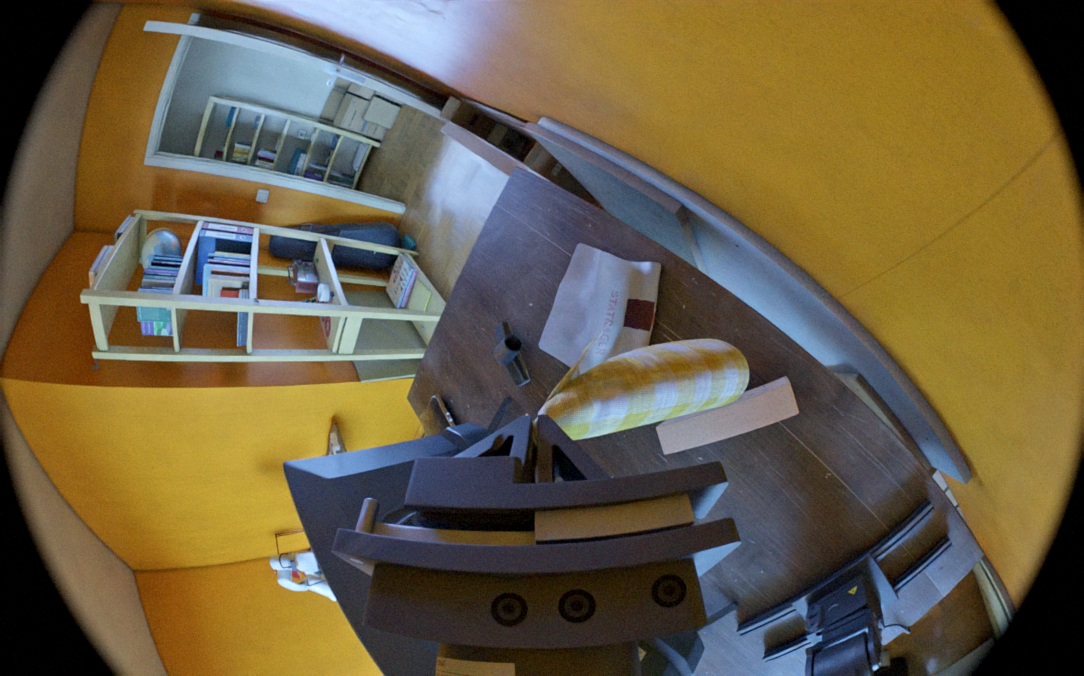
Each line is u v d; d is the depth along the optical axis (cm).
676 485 7.5
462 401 74.2
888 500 23.8
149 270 68.4
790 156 17.4
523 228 64.6
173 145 152.5
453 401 76.3
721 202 43.6
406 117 268.5
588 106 41.7
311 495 34.7
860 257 20.1
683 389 20.7
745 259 53.3
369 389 157.5
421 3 26.2
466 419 73.3
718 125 21.7
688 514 6.9
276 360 117.3
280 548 183.8
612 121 42.2
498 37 30.0
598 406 15.8
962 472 17.8
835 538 27.8
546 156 109.1
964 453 17.5
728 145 24.0
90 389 39.2
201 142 162.9
